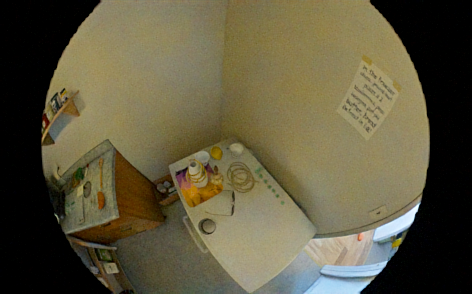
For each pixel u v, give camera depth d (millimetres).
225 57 746
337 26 145
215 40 628
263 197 610
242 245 426
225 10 458
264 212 551
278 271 314
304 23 237
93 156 476
